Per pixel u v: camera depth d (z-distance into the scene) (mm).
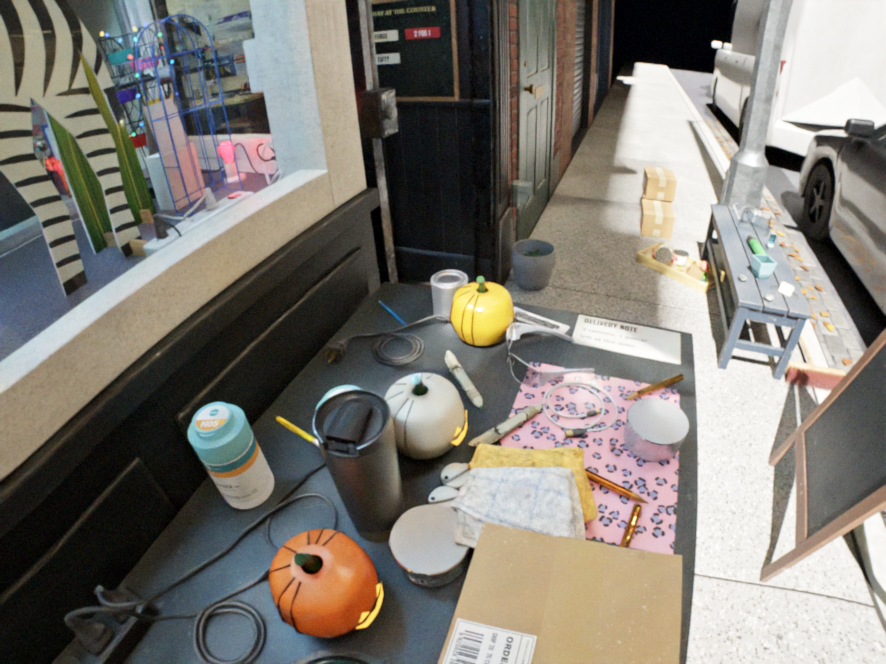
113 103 632
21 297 665
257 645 453
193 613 473
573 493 554
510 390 787
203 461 553
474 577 401
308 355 904
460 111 2063
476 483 590
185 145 913
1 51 474
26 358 416
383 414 487
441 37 1872
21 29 486
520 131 2406
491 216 2277
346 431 456
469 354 871
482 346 888
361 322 974
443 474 632
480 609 375
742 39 5798
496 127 2049
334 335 942
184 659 429
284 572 435
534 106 2732
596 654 332
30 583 402
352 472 467
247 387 749
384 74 2064
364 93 985
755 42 5083
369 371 845
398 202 2473
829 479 1083
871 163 2282
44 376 417
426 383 658
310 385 821
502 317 836
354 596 428
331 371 850
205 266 633
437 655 449
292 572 432
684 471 625
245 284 696
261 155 978
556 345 879
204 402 660
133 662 420
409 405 628
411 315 985
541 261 2424
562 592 382
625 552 408
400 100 2113
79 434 451
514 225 2691
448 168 2256
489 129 2063
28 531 407
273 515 603
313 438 708
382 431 459
